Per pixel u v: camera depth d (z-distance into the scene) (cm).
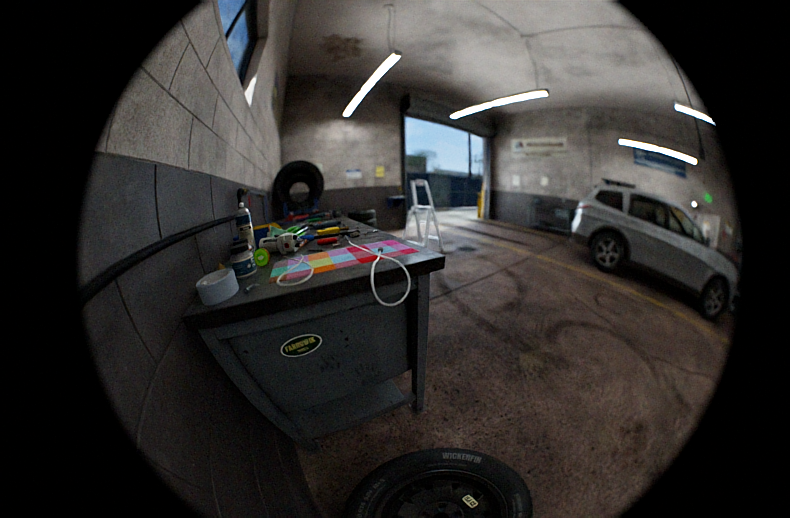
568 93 257.3
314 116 324.7
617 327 106.6
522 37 132.9
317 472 42.3
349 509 21.9
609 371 71.1
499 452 52.3
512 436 58.8
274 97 156.0
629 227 167.9
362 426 71.4
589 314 136.4
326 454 52.9
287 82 252.0
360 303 46.2
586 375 77.7
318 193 234.0
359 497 27.4
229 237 65.9
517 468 41.1
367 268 45.8
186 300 26.8
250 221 54.8
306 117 316.2
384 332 58.9
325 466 46.5
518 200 612.5
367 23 141.9
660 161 137.4
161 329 14.2
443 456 44.6
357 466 49.7
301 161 207.6
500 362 108.7
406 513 23.4
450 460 42.7
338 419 58.5
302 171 235.3
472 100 464.1
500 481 30.0
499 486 28.2
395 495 31.5
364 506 24.0
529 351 113.0
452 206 1083.8
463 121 489.6
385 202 491.1
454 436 65.5
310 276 41.1
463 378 100.7
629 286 167.3
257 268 46.3
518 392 83.8
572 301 163.2
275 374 41.9
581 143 347.8
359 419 60.5
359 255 54.9
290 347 43.1
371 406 66.6
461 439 63.3
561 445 43.2
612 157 277.3
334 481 39.8
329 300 41.6
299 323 43.1
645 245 144.8
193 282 32.0
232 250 36.8
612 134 246.5
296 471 35.9
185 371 17.3
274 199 230.6
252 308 30.1
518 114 489.4
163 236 19.1
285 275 41.7
